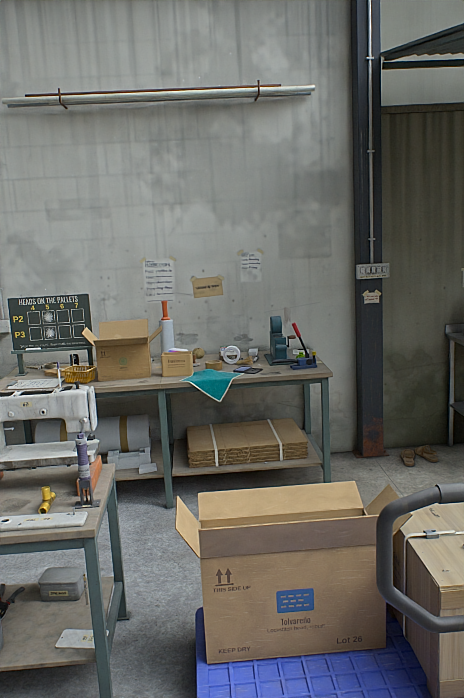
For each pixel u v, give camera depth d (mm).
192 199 4255
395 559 2378
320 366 3925
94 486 2467
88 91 4083
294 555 2230
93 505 2324
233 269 4362
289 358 4152
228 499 2567
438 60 4153
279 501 2552
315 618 2283
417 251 4424
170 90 3992
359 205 4190
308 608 2273
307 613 2277
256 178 4257
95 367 3862
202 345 4448
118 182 4202
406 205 4358
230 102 4154
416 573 2143
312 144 4239
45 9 3976
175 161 4201
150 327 4399
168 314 4390
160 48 4063
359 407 4528
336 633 2300
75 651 2320
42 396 2425
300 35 4105
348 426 4634
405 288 4468
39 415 2438
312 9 4080
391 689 2122
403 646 2335
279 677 2204
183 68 4095
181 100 4095
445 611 1950
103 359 3815
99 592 2208
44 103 4027
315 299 4439
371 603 2287
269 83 4148
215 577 2226
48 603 2626
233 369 3966
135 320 4069
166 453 3826
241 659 2296
